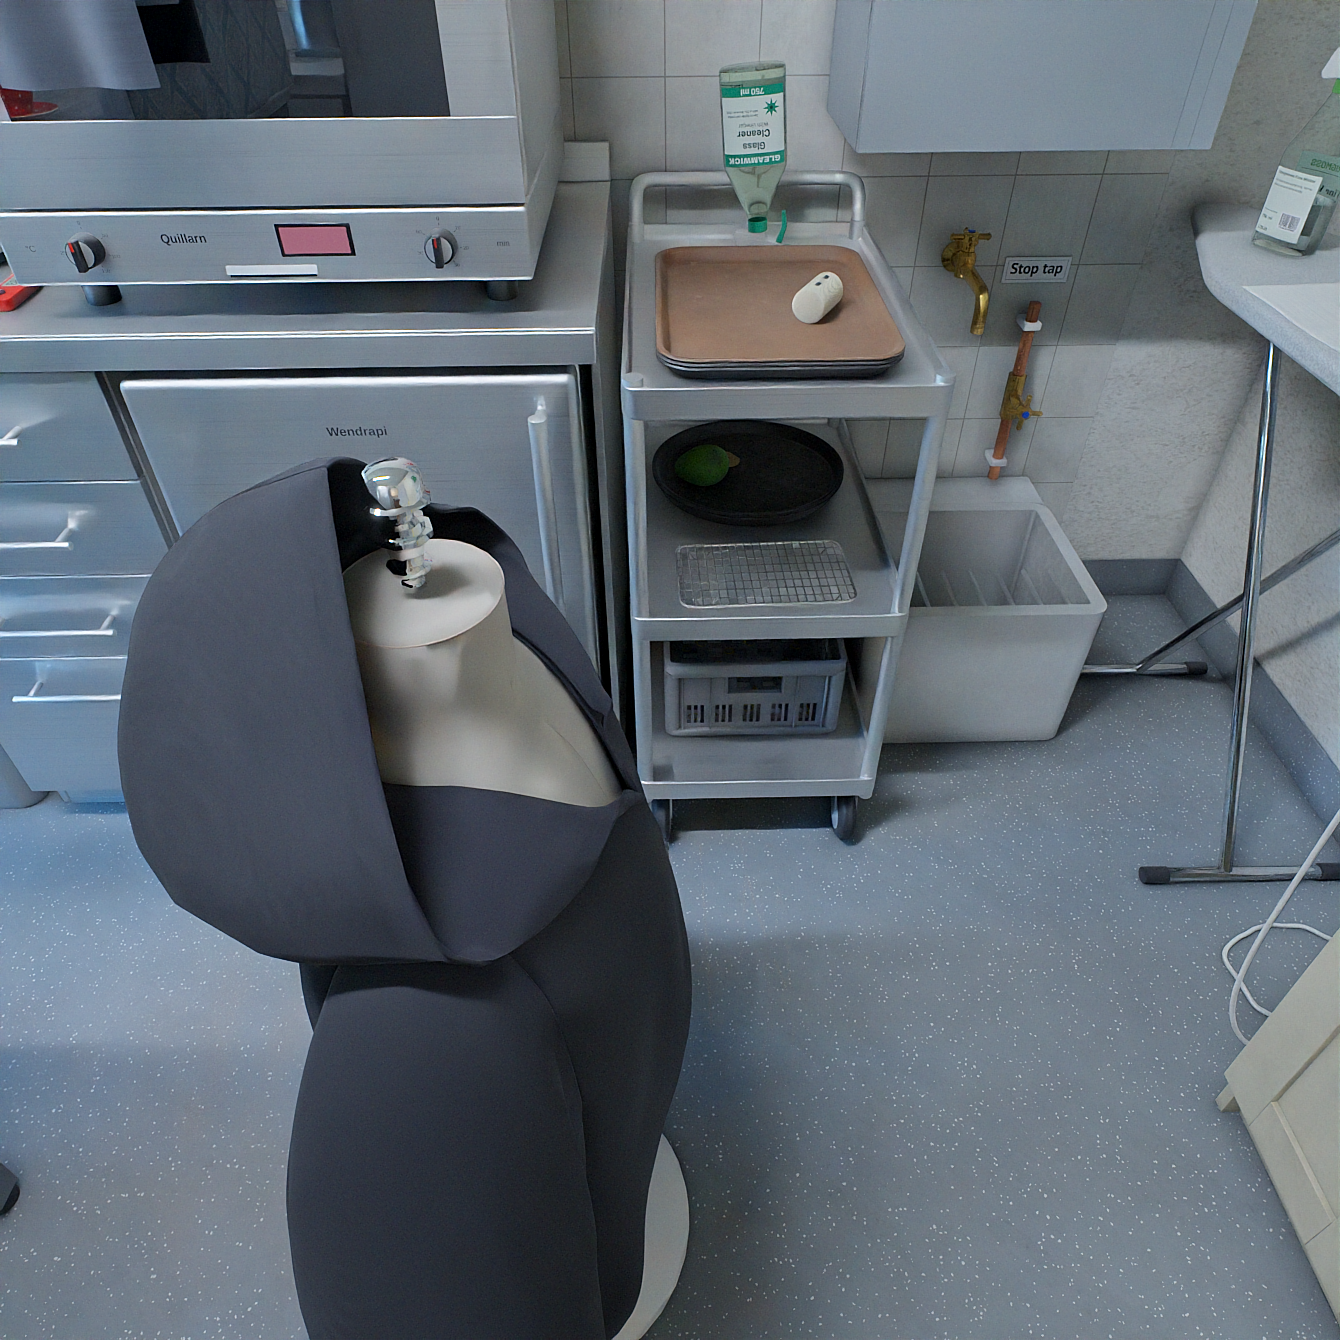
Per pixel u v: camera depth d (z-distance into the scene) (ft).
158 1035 4.614
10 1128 4.282
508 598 2.321
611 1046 2.046
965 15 4.021
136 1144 4.226
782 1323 3.701
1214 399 6.246
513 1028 1.713
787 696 5.247
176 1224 3.979
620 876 2.099
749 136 4.542
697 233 5.220
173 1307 3.753
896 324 4.279
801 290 4.090
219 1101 4.369
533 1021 1.758
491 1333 1.948
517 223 3.504
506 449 3.997
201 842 1.602
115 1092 4.404
